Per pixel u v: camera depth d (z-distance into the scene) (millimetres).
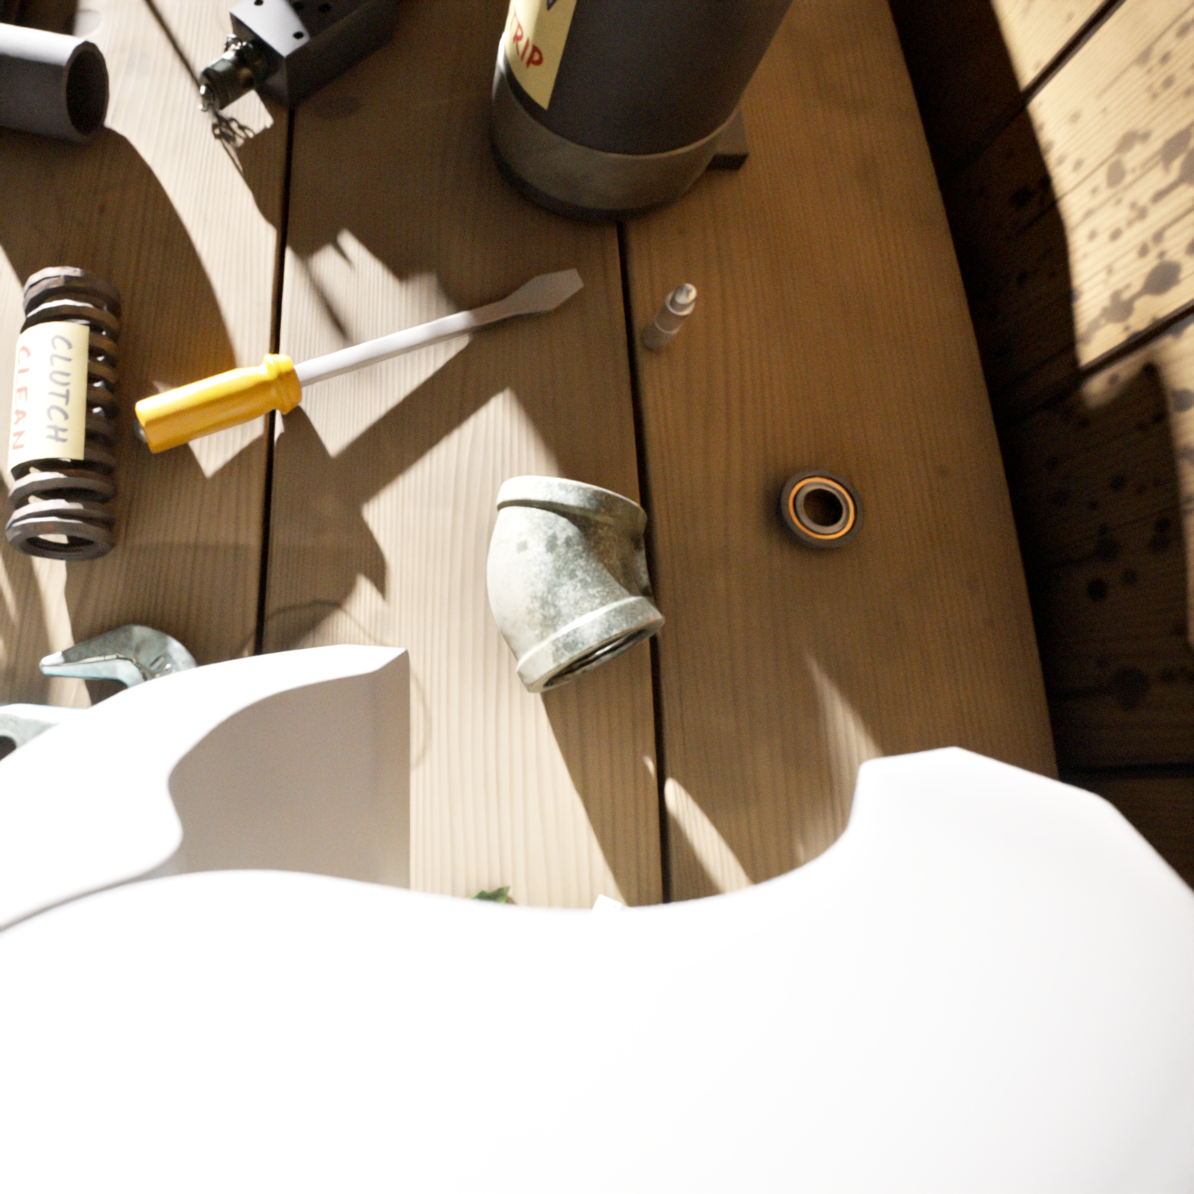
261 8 358
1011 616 290
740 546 306
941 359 319
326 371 324
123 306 356
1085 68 282
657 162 304
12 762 72
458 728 297
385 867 119
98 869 55
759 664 294
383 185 362
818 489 303
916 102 384
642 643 299
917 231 335
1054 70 300
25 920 51
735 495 311
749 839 278
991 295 338
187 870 74
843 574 300
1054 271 303
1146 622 262
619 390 327
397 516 320
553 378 330
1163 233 253
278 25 355
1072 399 295
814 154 350
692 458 316
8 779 68
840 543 296
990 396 340
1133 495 268
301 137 373
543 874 281
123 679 297
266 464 333
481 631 305
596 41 263
